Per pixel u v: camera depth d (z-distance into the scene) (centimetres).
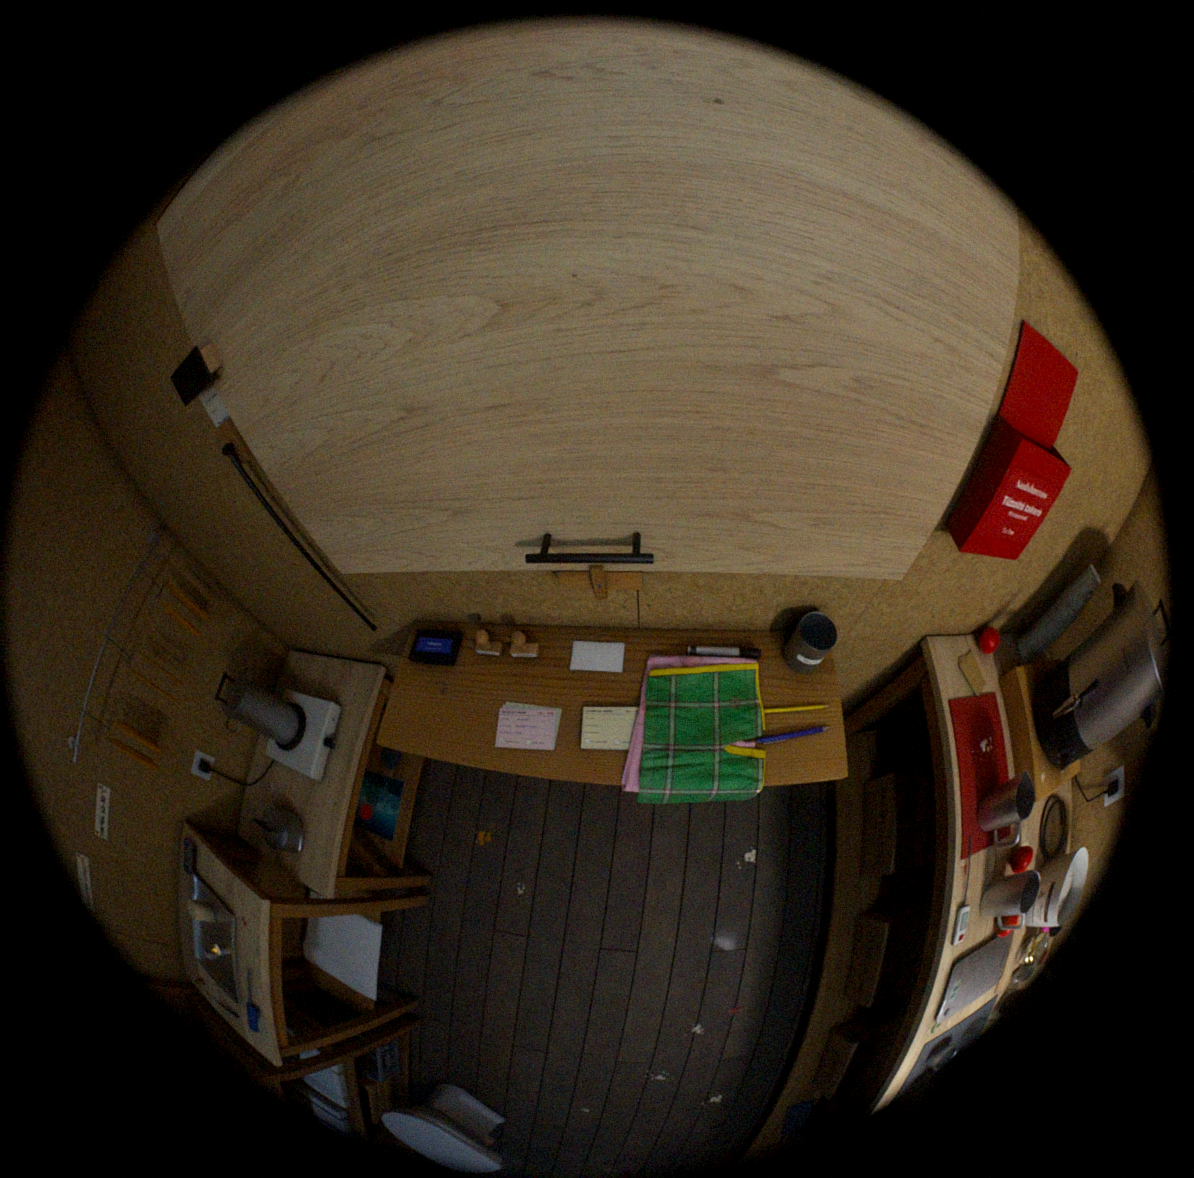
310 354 26.7
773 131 7.4
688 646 64.8
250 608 90.7
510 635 72.4
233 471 43.7
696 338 25.4
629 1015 78.1
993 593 44.6
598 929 103.4
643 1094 47.3
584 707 61.6
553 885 115.8
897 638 62.3
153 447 35.5
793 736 52.8
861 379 24.0
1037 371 12.1
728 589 57.1
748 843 114.4
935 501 31.6
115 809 26.1
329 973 67.1
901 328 18.2
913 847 66.5
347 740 90.2
